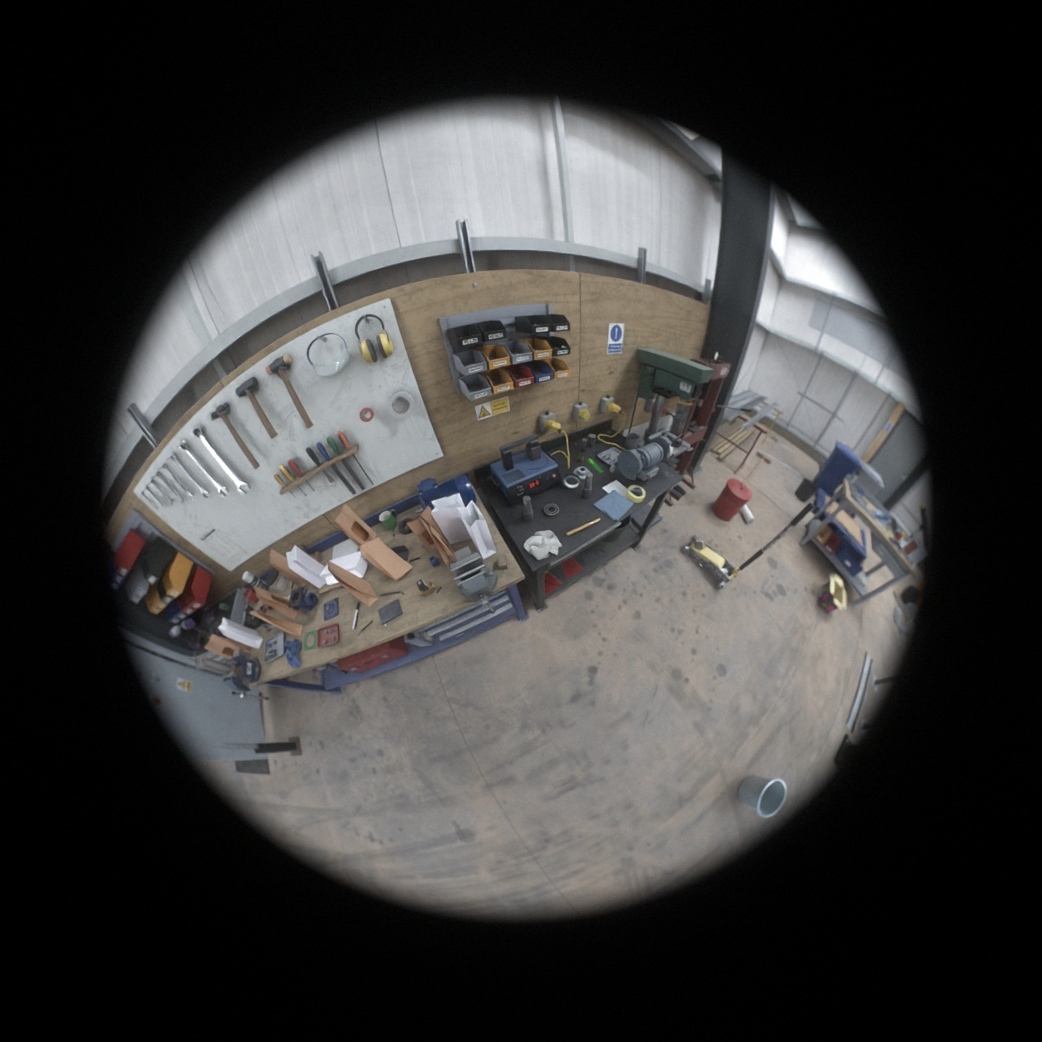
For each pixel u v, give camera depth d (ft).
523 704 3.937
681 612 4.744
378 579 3.237
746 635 3.784
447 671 4.549
